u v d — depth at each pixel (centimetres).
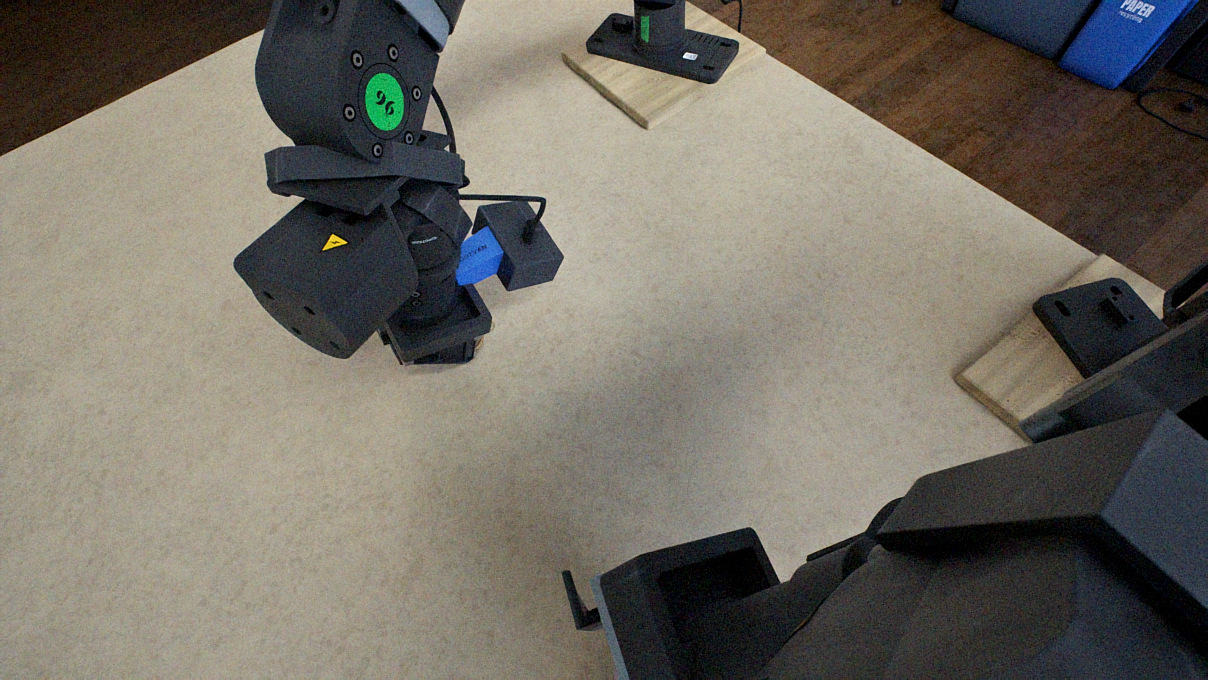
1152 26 136.7
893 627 6.2
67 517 46.4
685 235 52.7
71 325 57.0
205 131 70.6
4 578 44.4
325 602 40.4
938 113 155.7
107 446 49.3
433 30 25.5
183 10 240.7
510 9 75.5
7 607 43.2
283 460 46.4
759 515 39.6
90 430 50.4
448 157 28.5
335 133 24.0
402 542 41.8
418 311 36.9
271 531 43.5
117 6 250.4
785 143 56.9
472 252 38.9
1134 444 5.3
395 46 24.7
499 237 38.9
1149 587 5.9
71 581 43.6
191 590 42.0
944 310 45.5
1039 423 12.1
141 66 222.3
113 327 56.2
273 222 60.8
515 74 68.3
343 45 22.3
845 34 177.4
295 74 23.1
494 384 47.4
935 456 40.0
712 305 48.6
